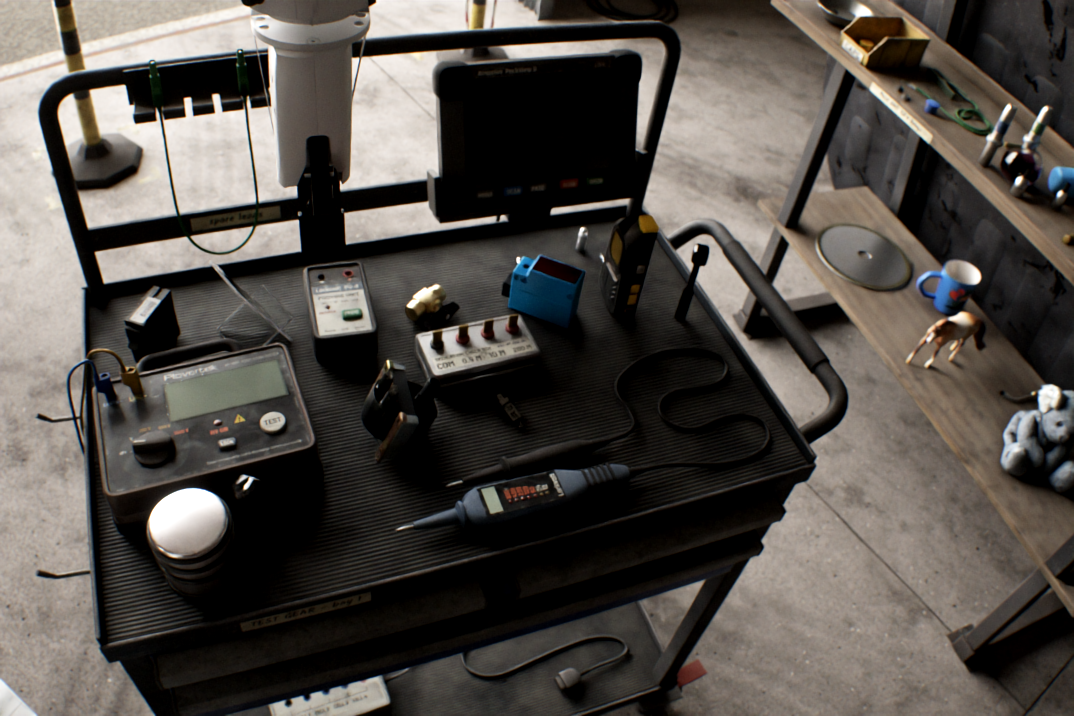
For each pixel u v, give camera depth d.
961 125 1.630
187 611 0.787
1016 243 1.911
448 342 1.023
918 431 2.221
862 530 1.981
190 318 1.044
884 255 2.093
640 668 1.494
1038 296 1.889
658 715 1.625
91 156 2.511
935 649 1.780
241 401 0.884
